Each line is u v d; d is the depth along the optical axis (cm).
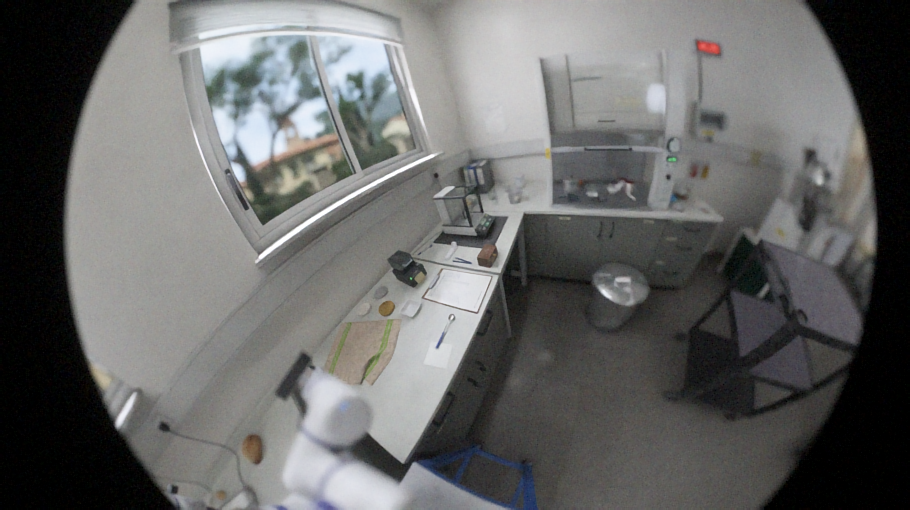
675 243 93.8
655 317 105.4
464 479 53.1
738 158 61.6
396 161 123.6
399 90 115.3
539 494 37.3
